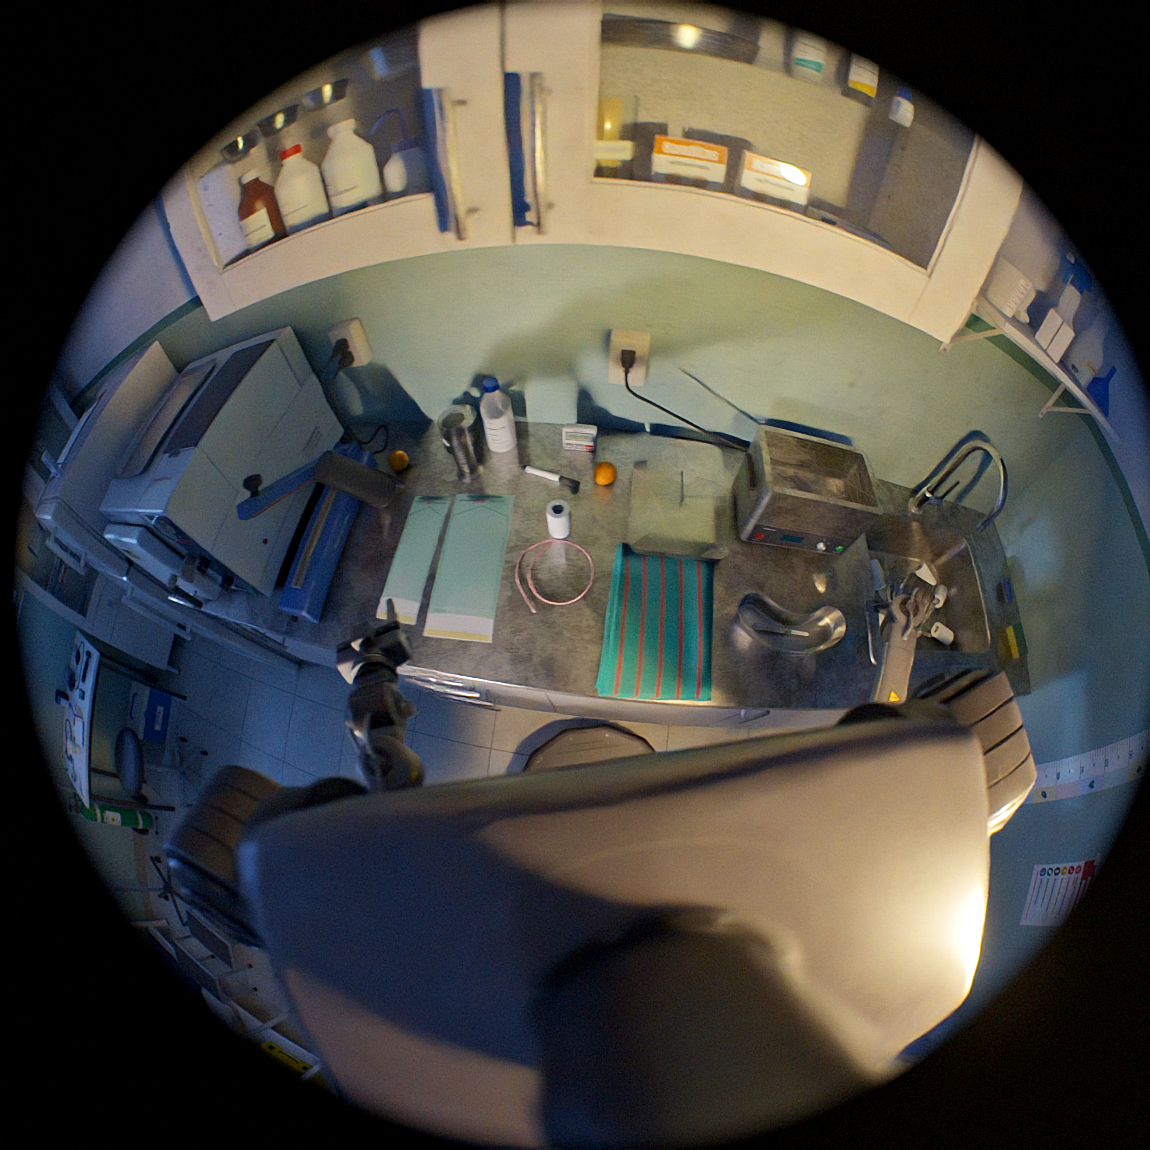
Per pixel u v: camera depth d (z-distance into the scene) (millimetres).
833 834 91
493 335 752
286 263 285
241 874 97
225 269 259
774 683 732
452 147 182
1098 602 463
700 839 92
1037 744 614
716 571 827
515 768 1475
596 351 779
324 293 605
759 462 733
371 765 382
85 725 611
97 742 819
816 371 719
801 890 84
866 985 62
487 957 75
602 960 71
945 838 84
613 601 785
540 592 800
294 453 767
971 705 154
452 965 72
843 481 829
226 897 88
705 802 97
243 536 638
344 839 87
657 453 896
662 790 99
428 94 140
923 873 80
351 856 85
